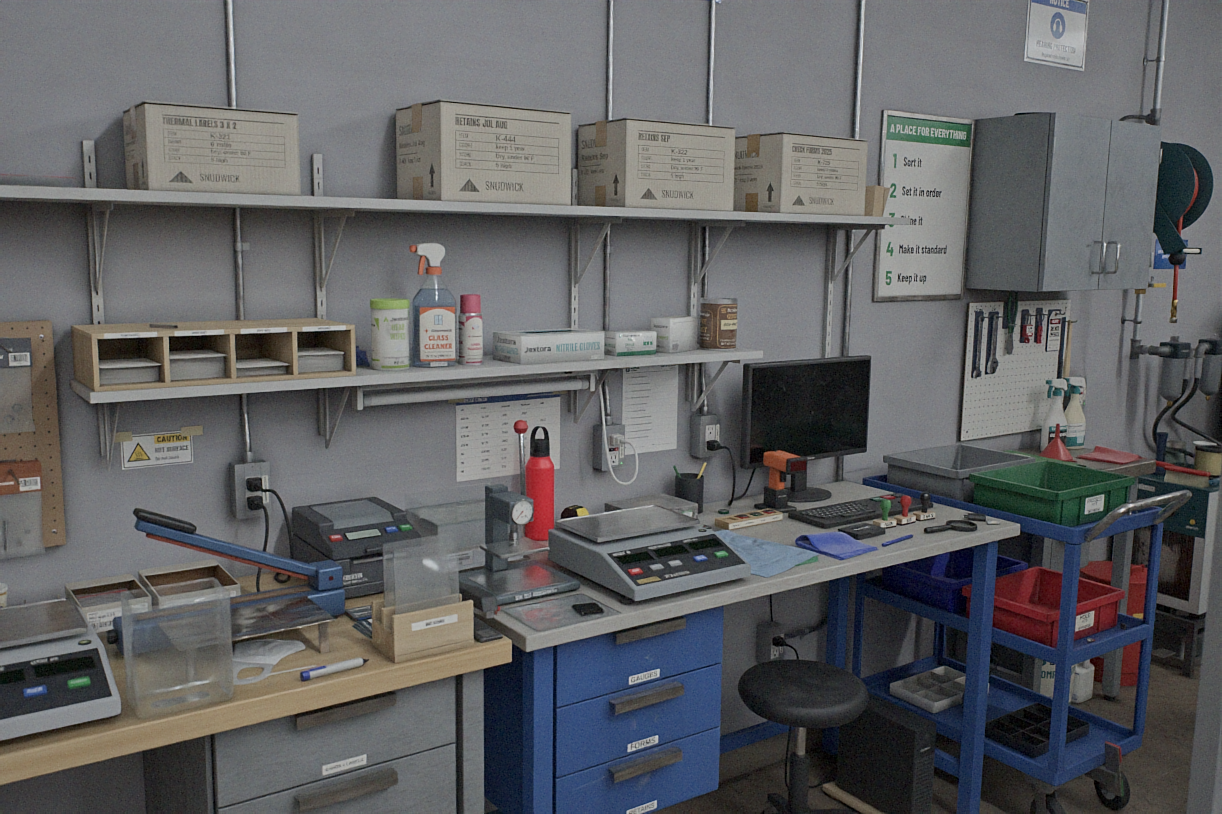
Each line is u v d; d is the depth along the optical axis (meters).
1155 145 3.695
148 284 2.186
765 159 2.849
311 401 2.413
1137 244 3.711
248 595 2.067
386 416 2.522
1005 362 3.835
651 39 2.810
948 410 3.715
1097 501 3.008
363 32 2.371
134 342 2.162
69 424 2.136
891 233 3.425
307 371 2.188
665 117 2.868
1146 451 4.504
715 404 3.102
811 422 3.143
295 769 1.846
